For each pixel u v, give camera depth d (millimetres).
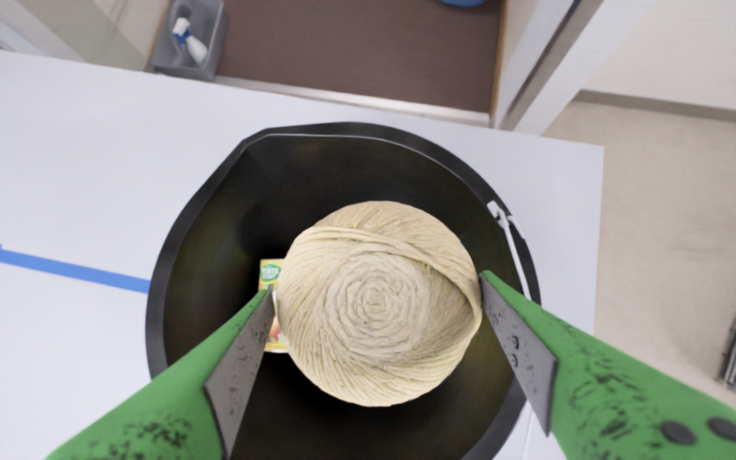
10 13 1083
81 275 590
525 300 111
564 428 82
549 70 1055
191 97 665
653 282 1396
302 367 128
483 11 1737
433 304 119
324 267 120
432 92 1641
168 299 312
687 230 1439
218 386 91
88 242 604
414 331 117
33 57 702
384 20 1749
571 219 579
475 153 614
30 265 598
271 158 360
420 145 332
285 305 127
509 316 109
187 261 332
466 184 321
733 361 1280
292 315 125
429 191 375
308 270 123
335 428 388
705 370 1313
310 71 1696
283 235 472
